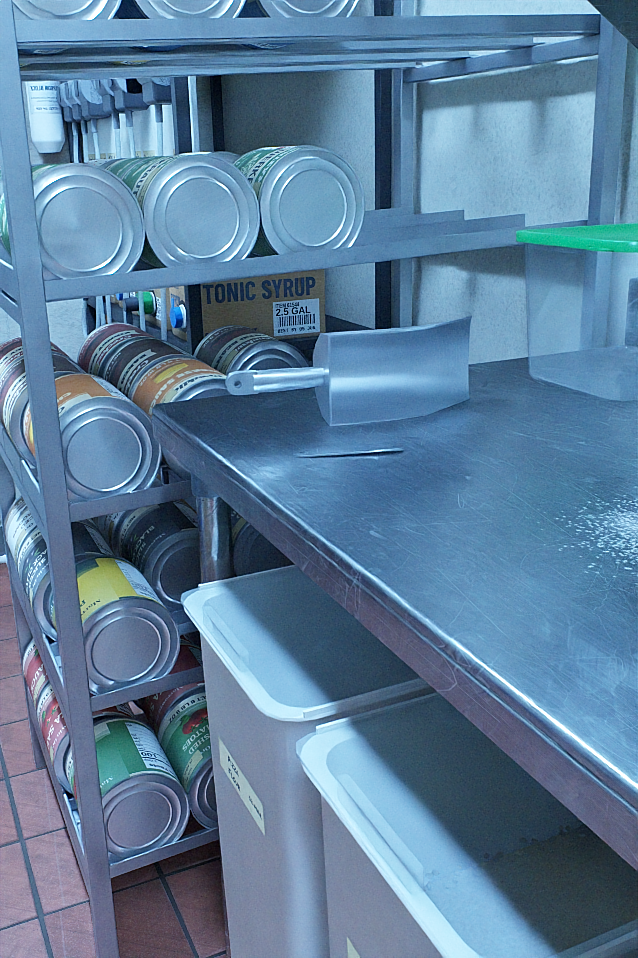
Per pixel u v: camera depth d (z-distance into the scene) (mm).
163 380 1356
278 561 1642
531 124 1627
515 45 1510
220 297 2013
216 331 1649
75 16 1099
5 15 1029
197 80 2897
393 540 727
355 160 2217
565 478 856
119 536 1685
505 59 1589
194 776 1461
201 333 1955
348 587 700
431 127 1907
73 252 1171
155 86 1857
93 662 1336
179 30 1143
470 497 814
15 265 1107
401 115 1912
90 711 1306
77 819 1569
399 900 698
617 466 886
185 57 1346
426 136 1929
